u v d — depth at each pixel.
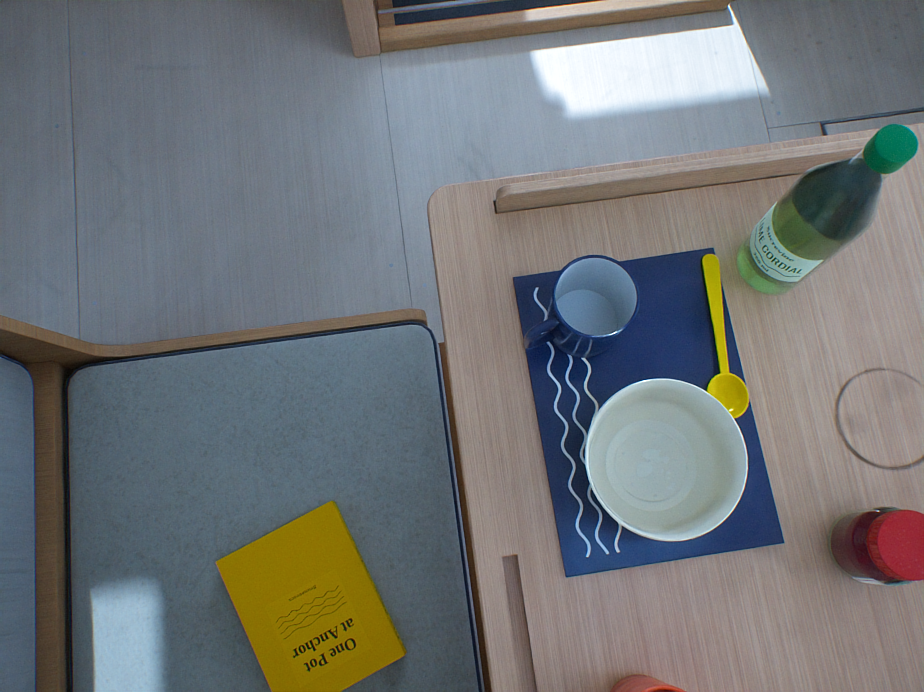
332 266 1.673
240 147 1.734
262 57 1.784
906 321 0.860
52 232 1.689
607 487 0.803
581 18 1.764
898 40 1.796
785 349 0.853
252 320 1.647
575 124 1.749
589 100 1.762
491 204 0.890
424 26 1.752
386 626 1.070
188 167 1.723
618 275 0.790
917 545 0.717
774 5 1.816
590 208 0.889
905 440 0.831
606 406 0.767
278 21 1.804
